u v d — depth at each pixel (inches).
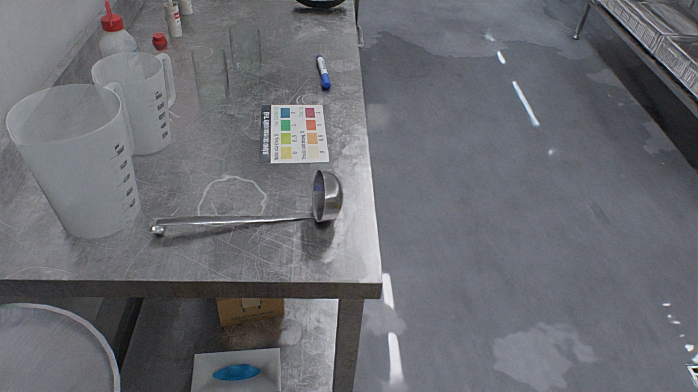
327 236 32.85
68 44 46.43
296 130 41.20
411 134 103.68
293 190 35.93
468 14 150.50
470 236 83.32
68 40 46.42
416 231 83.48
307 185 36.40
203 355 51.94
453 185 92.58
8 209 33.06
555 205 90.09
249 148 39.20
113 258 30.57
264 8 58.65
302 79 47.31
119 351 59.81
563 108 114.38
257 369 51.56
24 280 29.15
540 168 97.72
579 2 162.49
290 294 30.79
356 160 38.83
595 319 72.57
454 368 65.71
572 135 106.62
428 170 95.38
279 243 32.18
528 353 67.92
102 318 54.42
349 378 39.15
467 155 99.49
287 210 34.41
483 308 72.90
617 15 124.08
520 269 78.69
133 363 53.63
